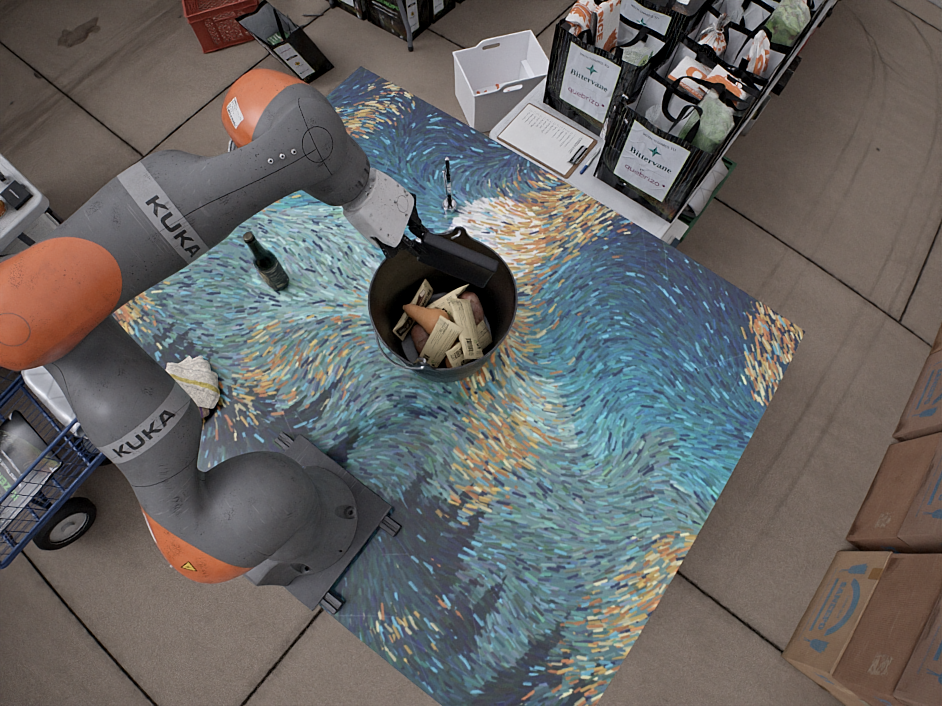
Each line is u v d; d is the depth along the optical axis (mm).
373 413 1275
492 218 1457
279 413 1273
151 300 1372
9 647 1863
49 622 1900
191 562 733
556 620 1125
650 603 1135
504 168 1514
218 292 1380
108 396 625
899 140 2720
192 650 1884
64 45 2931
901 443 2074
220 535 729
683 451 1247
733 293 1387
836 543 2018
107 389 628
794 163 2643
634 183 1753
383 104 1593
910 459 1949
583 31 1613
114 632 1897
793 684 1847
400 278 1245
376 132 1556
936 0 3179
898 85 2868
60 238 531
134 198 570
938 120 2785
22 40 2961
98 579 1960
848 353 2291
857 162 2657
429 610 1131
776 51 1649
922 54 2975
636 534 1185
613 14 1610
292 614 1933
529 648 1106
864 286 2406
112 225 558
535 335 1343
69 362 636
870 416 2194
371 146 1539
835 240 2489
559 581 1151
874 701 1477
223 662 1872
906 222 2535
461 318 1228
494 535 1184
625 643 1108
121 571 1972
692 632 1916
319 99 635
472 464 1236
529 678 1086
